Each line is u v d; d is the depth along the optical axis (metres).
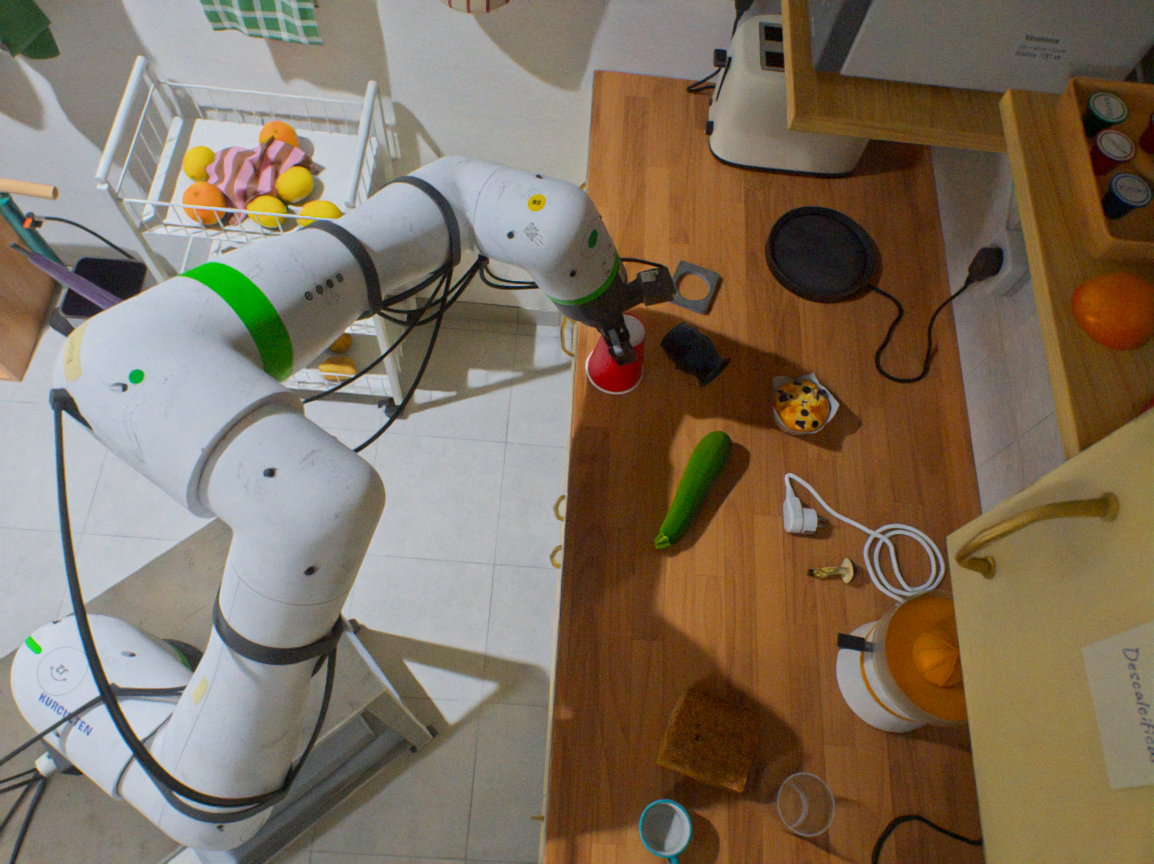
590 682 1.123
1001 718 0.564
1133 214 0.775
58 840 1.019
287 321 0.742
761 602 1.186
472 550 2.105
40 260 1.461
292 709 0.780
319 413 2.214
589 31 1.484
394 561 2.078
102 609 1.127
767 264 1.409
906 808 1.095
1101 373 0.709
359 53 1.554
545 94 1.619
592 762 1.084
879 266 1.431
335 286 0.789
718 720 1.070
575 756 1.086
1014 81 0.933
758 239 1.432
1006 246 1.150
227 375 0.656
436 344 2.323
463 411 2.251
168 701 0.864
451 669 1.989
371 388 2.148
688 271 1.383
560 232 0.890
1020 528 0.503
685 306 1.360
